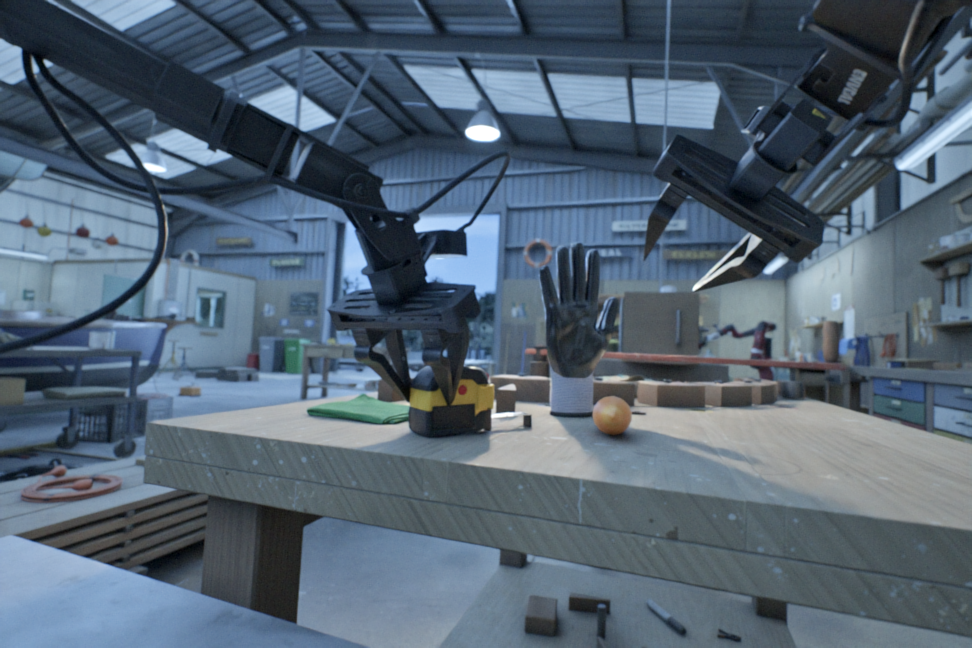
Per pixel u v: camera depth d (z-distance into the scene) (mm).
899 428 718
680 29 6212
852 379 3927
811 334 7372
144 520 1740
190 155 11837
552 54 6767
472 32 7357
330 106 10676
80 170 5104
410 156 12252
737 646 1110
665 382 898
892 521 288
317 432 471
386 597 1710
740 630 1176
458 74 8763
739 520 313
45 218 11712
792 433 615
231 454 447
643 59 6320
